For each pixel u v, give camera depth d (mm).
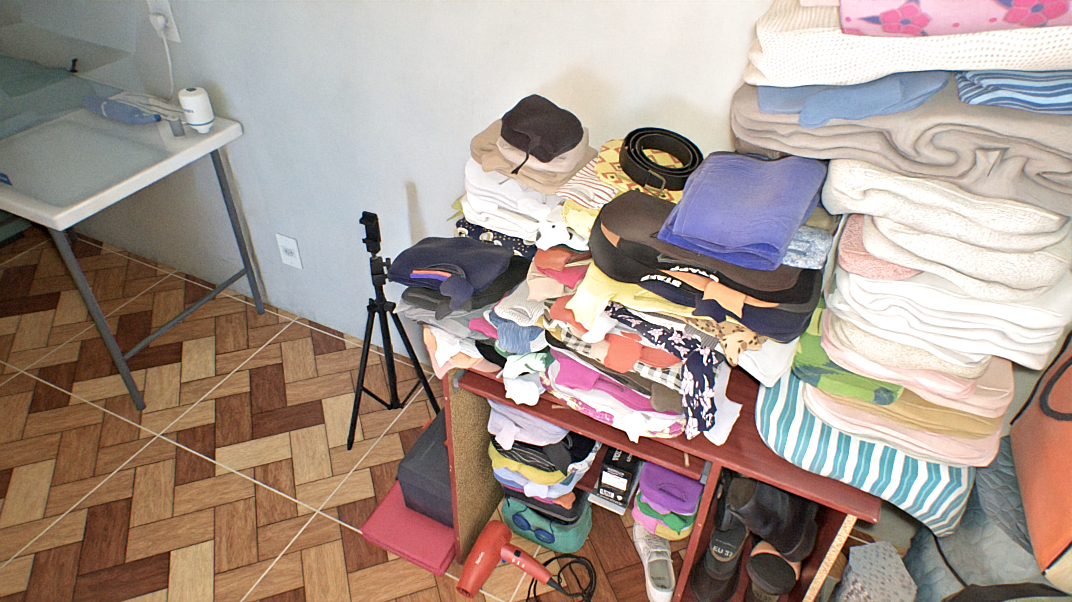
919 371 1022
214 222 2435
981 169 878
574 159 1285
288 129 2013
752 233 942
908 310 978
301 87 1898
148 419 2153
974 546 1180
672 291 1061
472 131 1731
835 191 988
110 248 2819
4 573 1770
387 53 1711
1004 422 1551
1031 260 900
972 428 1035
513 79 1598
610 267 1087
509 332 1186
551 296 1204
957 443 1040
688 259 1033
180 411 2180
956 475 1067
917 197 915
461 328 1219
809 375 1094
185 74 2071
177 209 2488
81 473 1999
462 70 1644
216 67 1998
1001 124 848
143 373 2300
